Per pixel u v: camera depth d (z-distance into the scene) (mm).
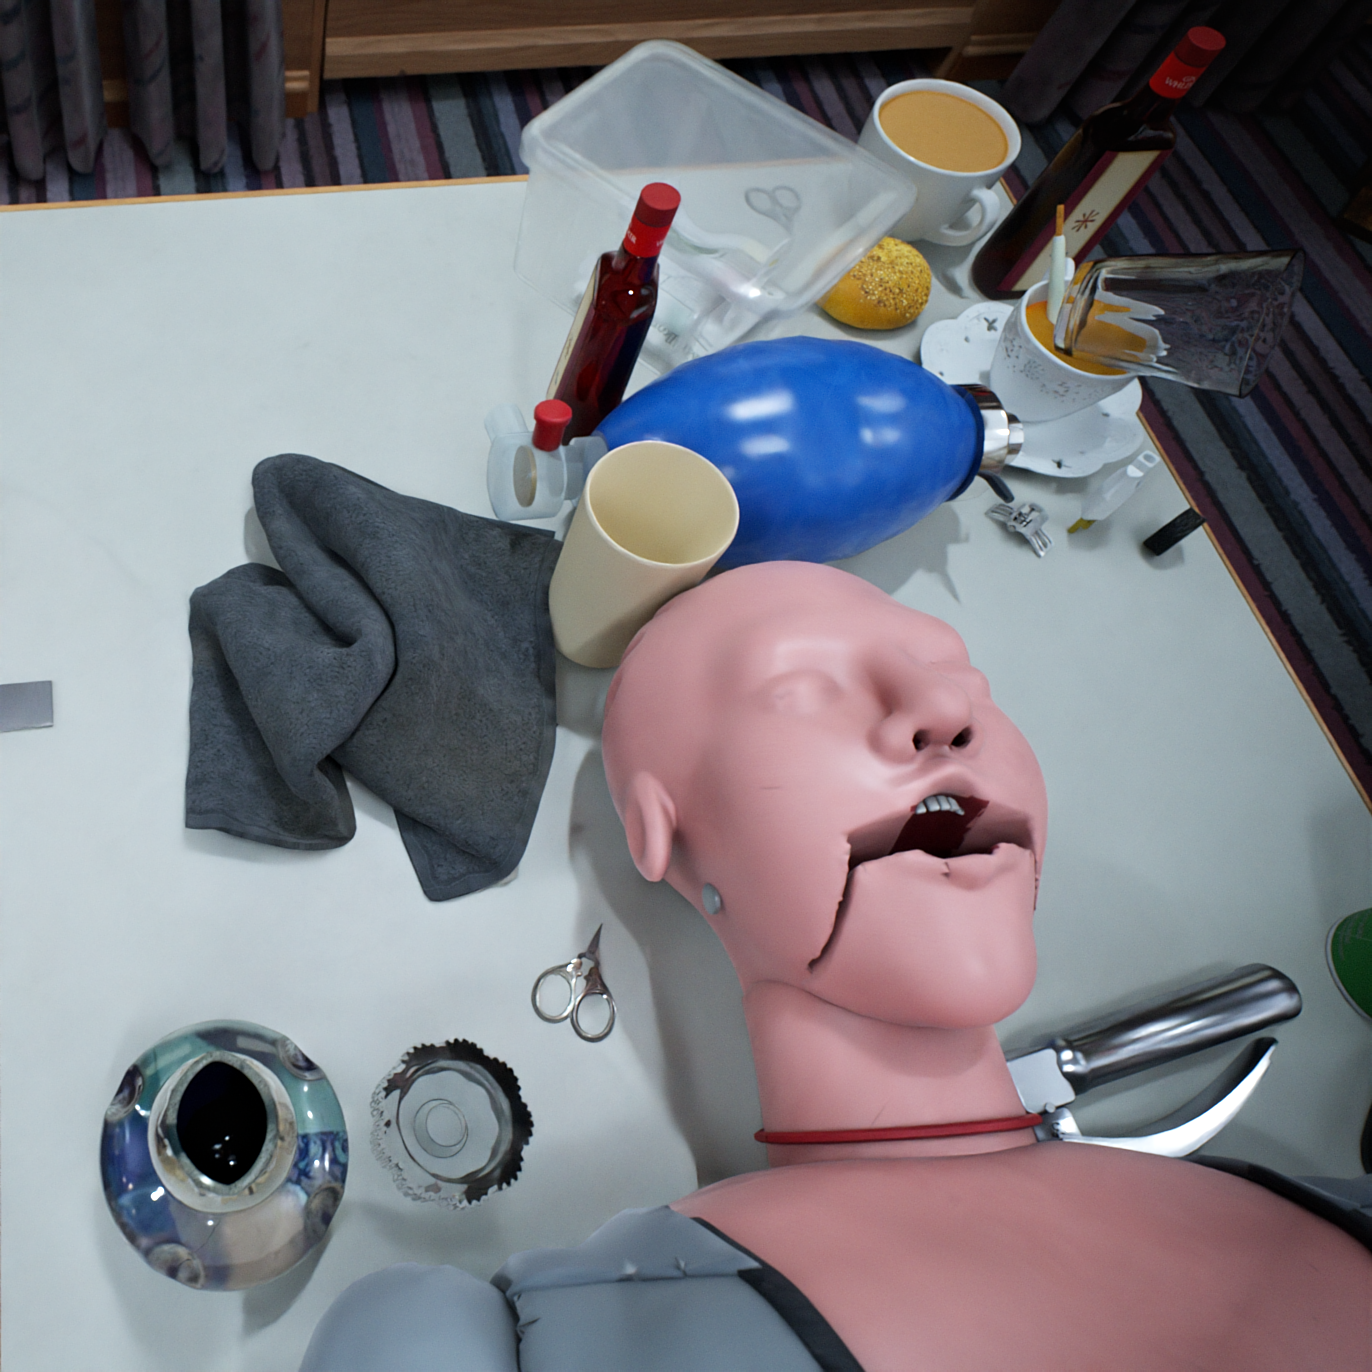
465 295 762
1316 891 583
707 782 452
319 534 632
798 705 424
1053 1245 352
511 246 784
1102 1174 380
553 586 609
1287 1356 320
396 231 788
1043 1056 516
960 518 686
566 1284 383
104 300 753
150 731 610
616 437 600
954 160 734
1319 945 570
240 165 1902
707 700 461
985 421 602
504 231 790
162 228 785
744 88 2022
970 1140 398
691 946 563
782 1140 431
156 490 683
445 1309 380
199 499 680
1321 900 580
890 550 674
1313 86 2058
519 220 796
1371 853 593
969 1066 410
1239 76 1963
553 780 602
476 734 588
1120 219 1887
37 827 584
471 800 576
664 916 569
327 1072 532
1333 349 1763
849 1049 420
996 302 748
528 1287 387
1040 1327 326
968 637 648
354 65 1885
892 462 571
